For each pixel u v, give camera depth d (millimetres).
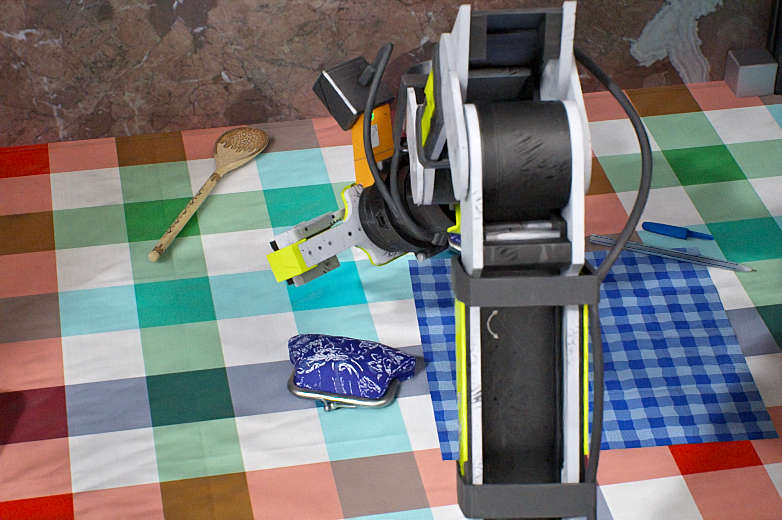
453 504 1304
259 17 1679
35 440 1359
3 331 1470
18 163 1682
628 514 1296
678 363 1438
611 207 1626
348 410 1390
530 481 1014
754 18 1783
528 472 1013
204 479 1325
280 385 1415
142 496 1309
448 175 1170
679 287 1522
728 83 1803
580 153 925
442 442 1359
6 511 1296
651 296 1512
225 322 1482
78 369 1430
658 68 1795
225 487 1318
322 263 1321
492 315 990
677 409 1391
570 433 977
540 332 994
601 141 1720
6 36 1641
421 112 1130
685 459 1346
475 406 969
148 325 1478
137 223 1601
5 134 1698
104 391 1408
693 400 1400
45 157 1691
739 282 1532
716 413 1387
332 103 1293
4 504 1302
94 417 1382
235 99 1723
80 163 1682
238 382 1418
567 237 950
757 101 1784
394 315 1491
